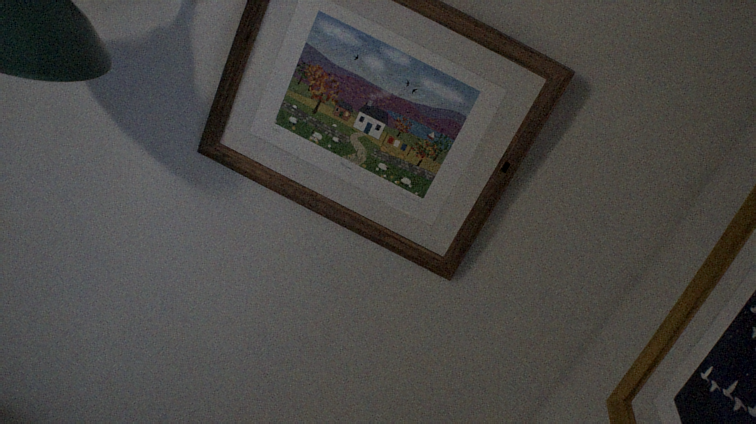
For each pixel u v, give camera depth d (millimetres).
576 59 756
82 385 1126
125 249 987
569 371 924
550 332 906
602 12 729
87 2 839
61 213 984
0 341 1127
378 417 1022
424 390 985
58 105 910
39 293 1060
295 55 802
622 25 730
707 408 546
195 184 918
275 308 976
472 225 859
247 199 912
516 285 887
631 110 766
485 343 932
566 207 830
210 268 970
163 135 897
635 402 681
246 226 929
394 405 1007
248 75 825
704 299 629
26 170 965
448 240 869
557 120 789
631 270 847
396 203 863
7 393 1180
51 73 640
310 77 811
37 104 916
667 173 788
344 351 983
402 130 816
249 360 1025
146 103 882
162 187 930
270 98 834
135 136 906
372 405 1015
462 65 763
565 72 747
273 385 1037
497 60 752
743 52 714
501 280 888
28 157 955
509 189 835
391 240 895
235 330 1007
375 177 853
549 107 769
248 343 1012
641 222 819
